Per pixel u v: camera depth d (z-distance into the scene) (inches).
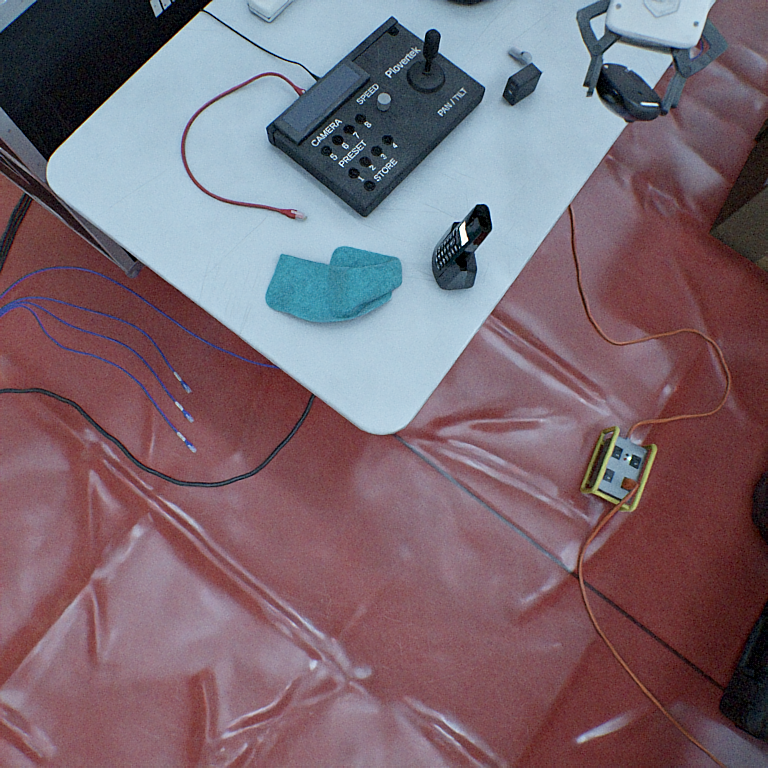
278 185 37.47
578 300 68.32
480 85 38.24
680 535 62.82
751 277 70.54
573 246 69.58
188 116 38.25
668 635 60.33
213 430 62.34
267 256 36.32
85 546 58.82
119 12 37.79
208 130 38.09
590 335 67.42
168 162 37.39
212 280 35.75
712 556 62.50
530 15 41.91
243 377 63.83
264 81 39.21
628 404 65.83
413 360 35.38
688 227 71.54
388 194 37.32
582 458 64.10
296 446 62.51
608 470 60.89
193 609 58.14
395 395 34.83
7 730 54.37
